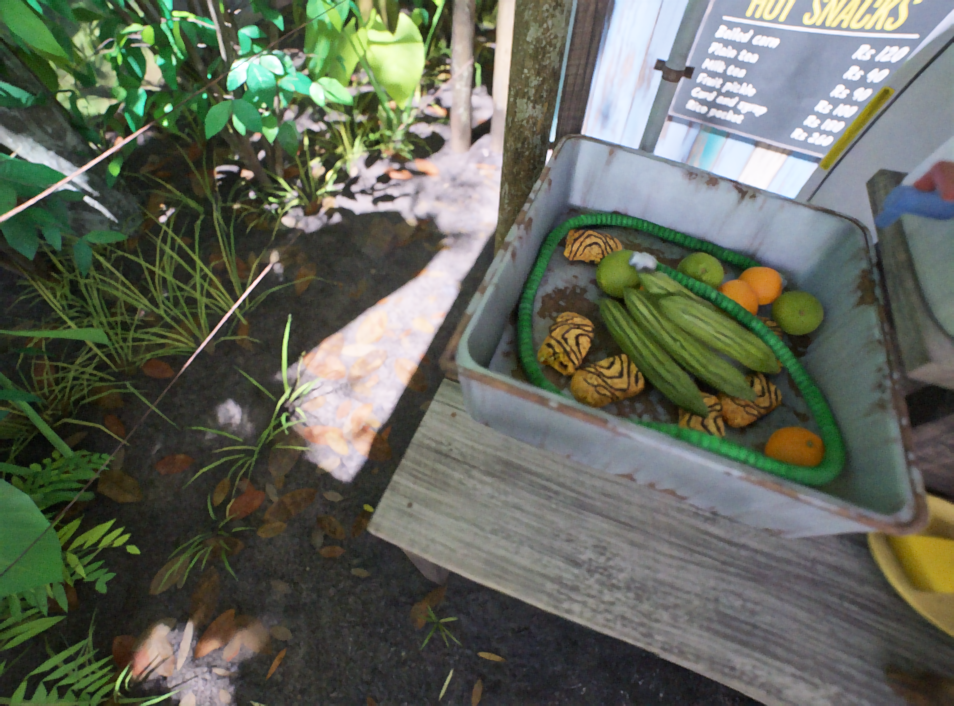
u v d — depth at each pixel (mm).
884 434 363
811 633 374
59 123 1202
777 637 372
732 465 342
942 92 871
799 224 543
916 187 350
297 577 1016
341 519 1097
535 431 440
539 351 511
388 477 1160
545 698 885
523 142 675
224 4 1169
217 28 1019
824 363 480
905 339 350
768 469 346
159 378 1242
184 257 1465
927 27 1154
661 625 380
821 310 497
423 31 2350
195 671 898
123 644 921
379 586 1012
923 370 327
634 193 618
